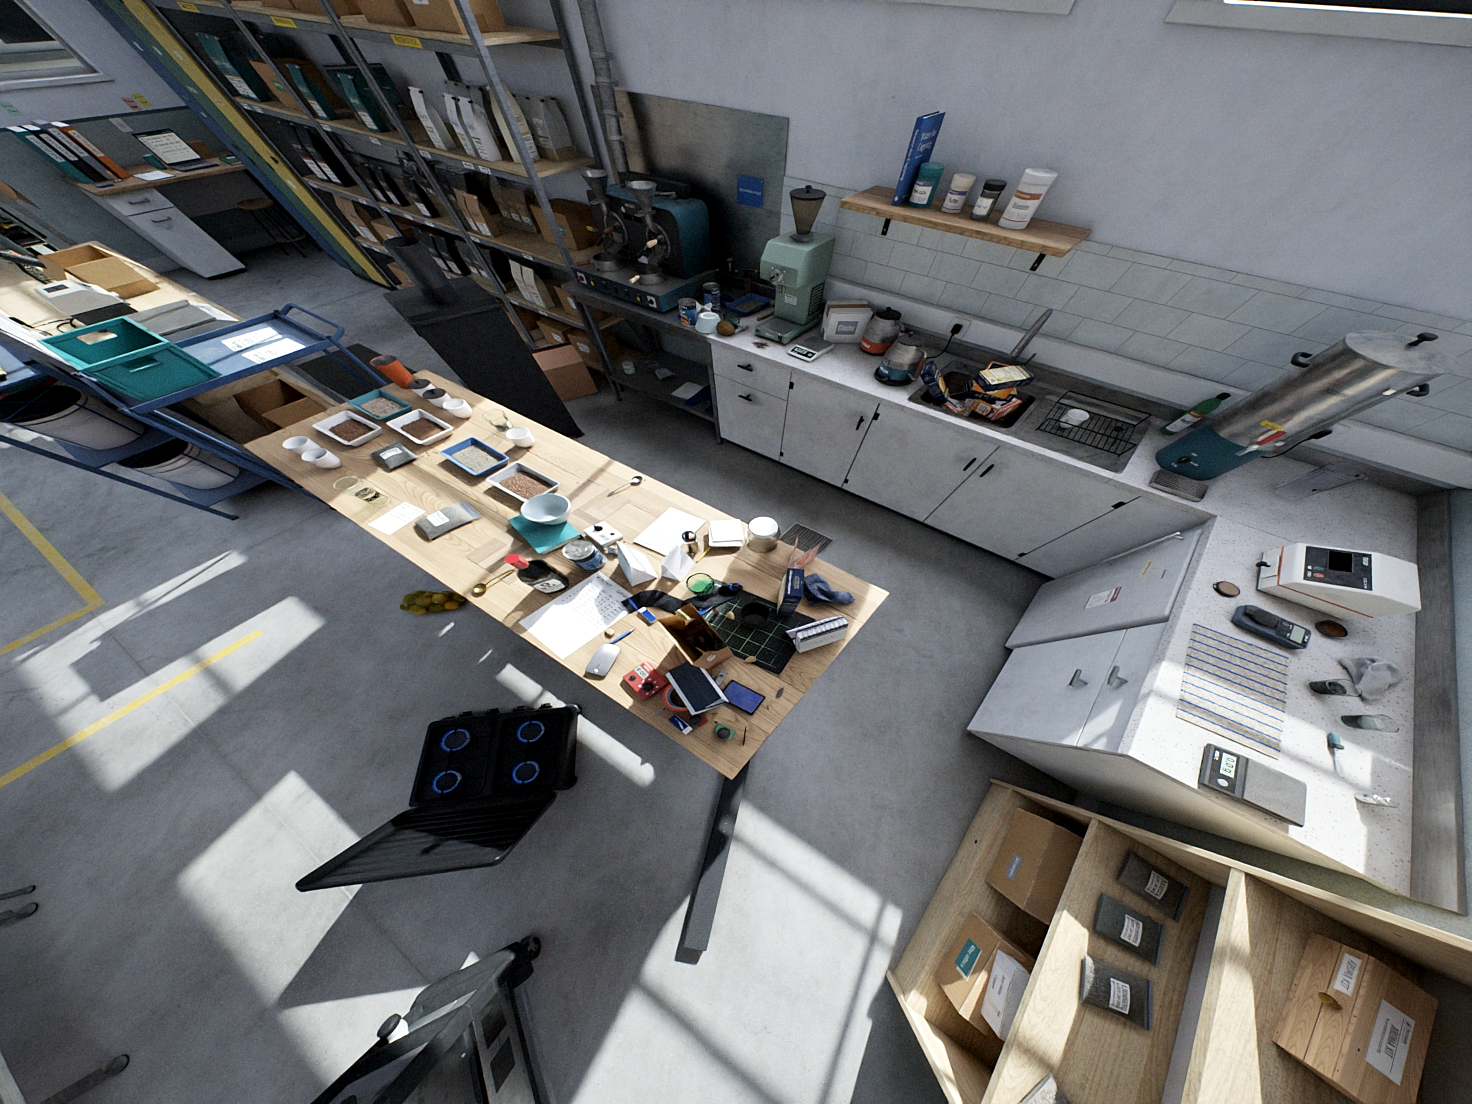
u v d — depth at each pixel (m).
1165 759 0.926
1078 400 1.642
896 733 1.741
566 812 1.564
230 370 1.589
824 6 1.154
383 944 1.354
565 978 1.318
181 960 1.324
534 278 2.442
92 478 2.440
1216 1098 0.642
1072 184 1.197
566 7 1.472
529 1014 1.190
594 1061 1.222
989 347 1.670
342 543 2.219
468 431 1.453
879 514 2.398
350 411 1.500
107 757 1.638
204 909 1.393
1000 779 1.652
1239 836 1.033
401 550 1.173
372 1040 1.237
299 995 1.286
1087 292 1.384
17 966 1.310
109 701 1.754
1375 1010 0.644
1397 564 1.060
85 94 3.087
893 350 1.558
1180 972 0.967
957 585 2.144
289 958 1.331
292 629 1.946
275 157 2.724
